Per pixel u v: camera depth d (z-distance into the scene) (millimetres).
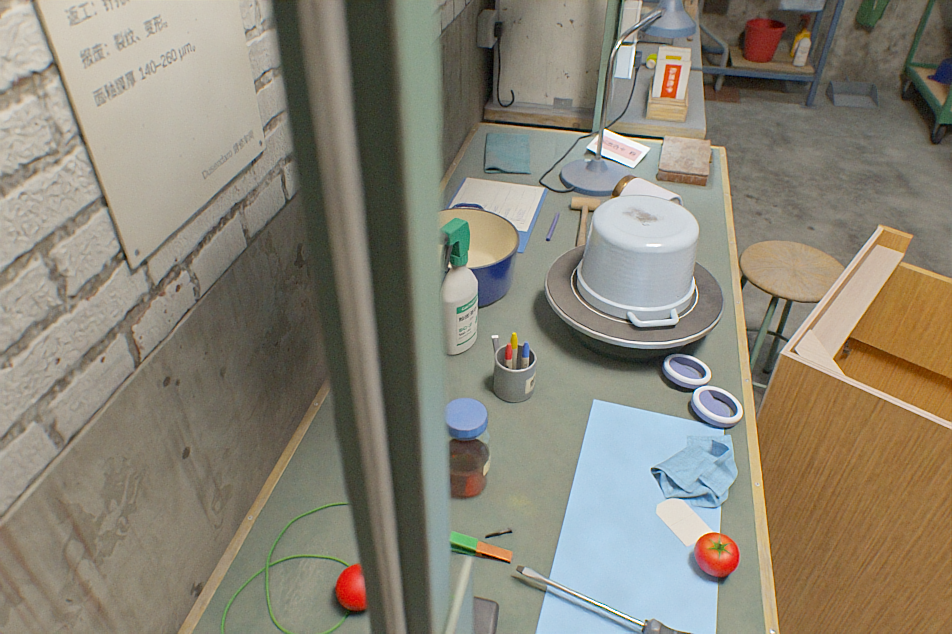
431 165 242
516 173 1893
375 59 195
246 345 984
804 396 1288
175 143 754
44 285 616
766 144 4062
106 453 725
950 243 3223
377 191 222
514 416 1186
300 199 231
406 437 292
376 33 191
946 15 4456
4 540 610
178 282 810
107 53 638
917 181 3708
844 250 3170
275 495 1055
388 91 200
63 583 691
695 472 1062
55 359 641
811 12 4624
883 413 1199
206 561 963
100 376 704
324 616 905
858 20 4500
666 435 1150
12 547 620
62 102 605
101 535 737
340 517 1025
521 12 2094
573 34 2098
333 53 189
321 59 190
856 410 1231
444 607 417
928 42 4570
